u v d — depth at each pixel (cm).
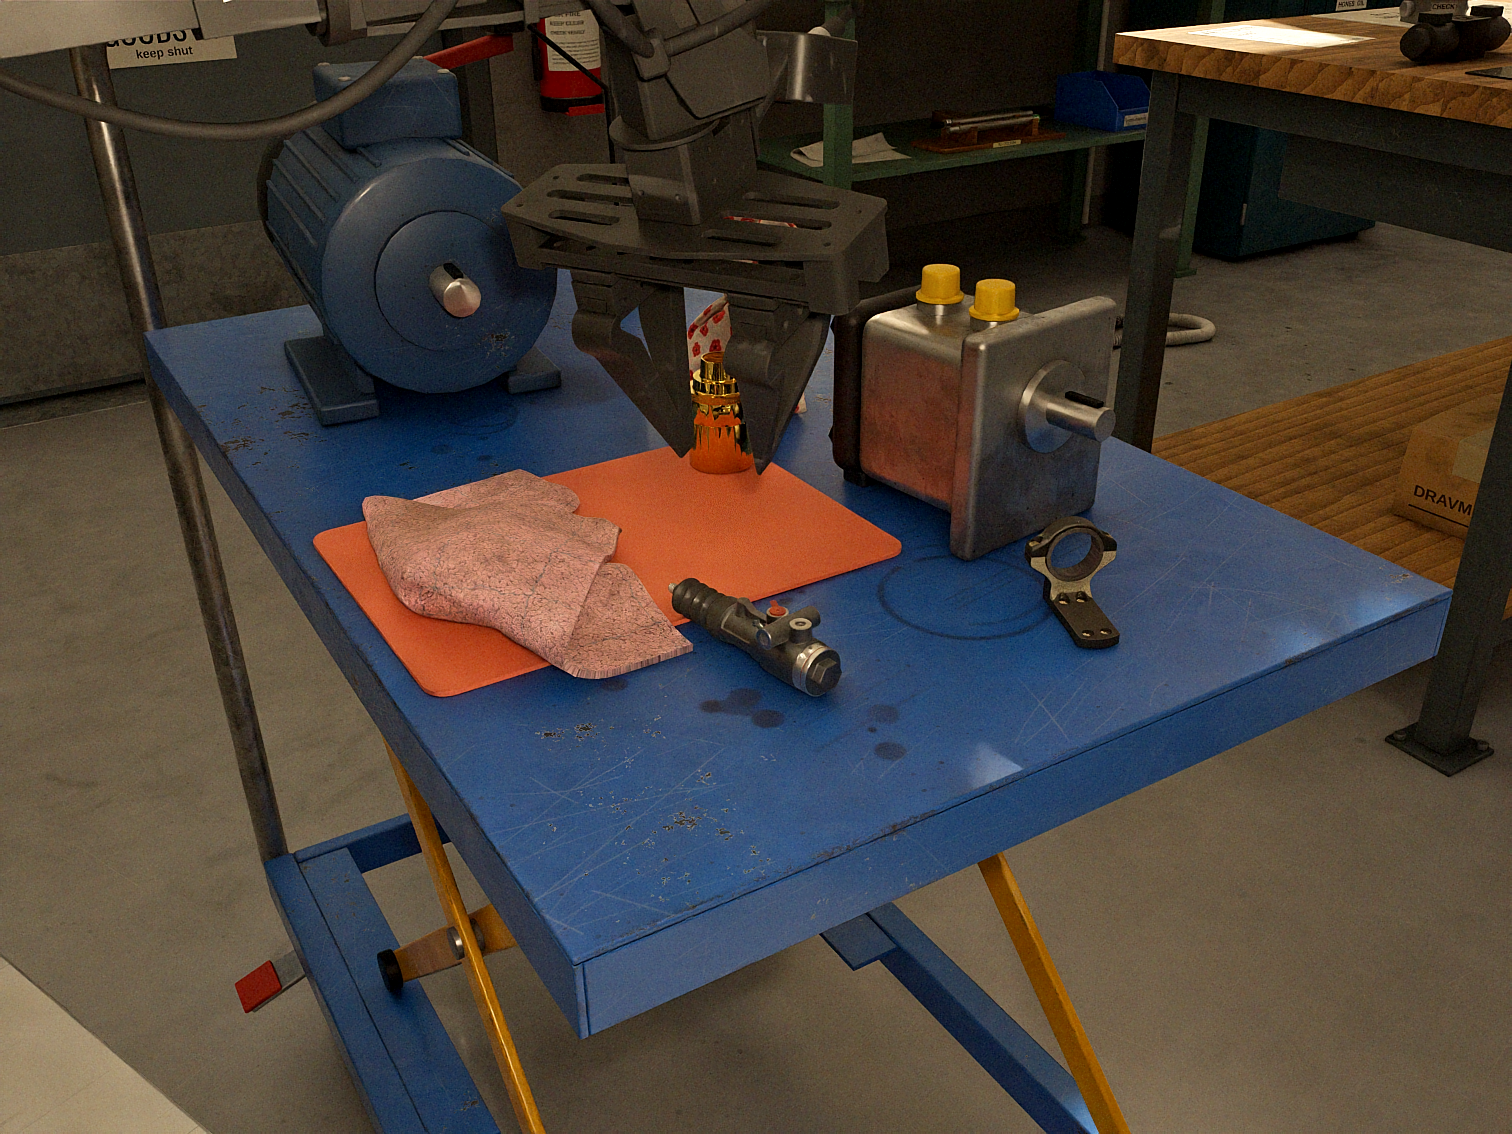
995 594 70.8
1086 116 368.9
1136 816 174.9
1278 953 153.1
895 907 130.0
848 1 300.3
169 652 213.2
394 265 85.0
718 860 52.5
